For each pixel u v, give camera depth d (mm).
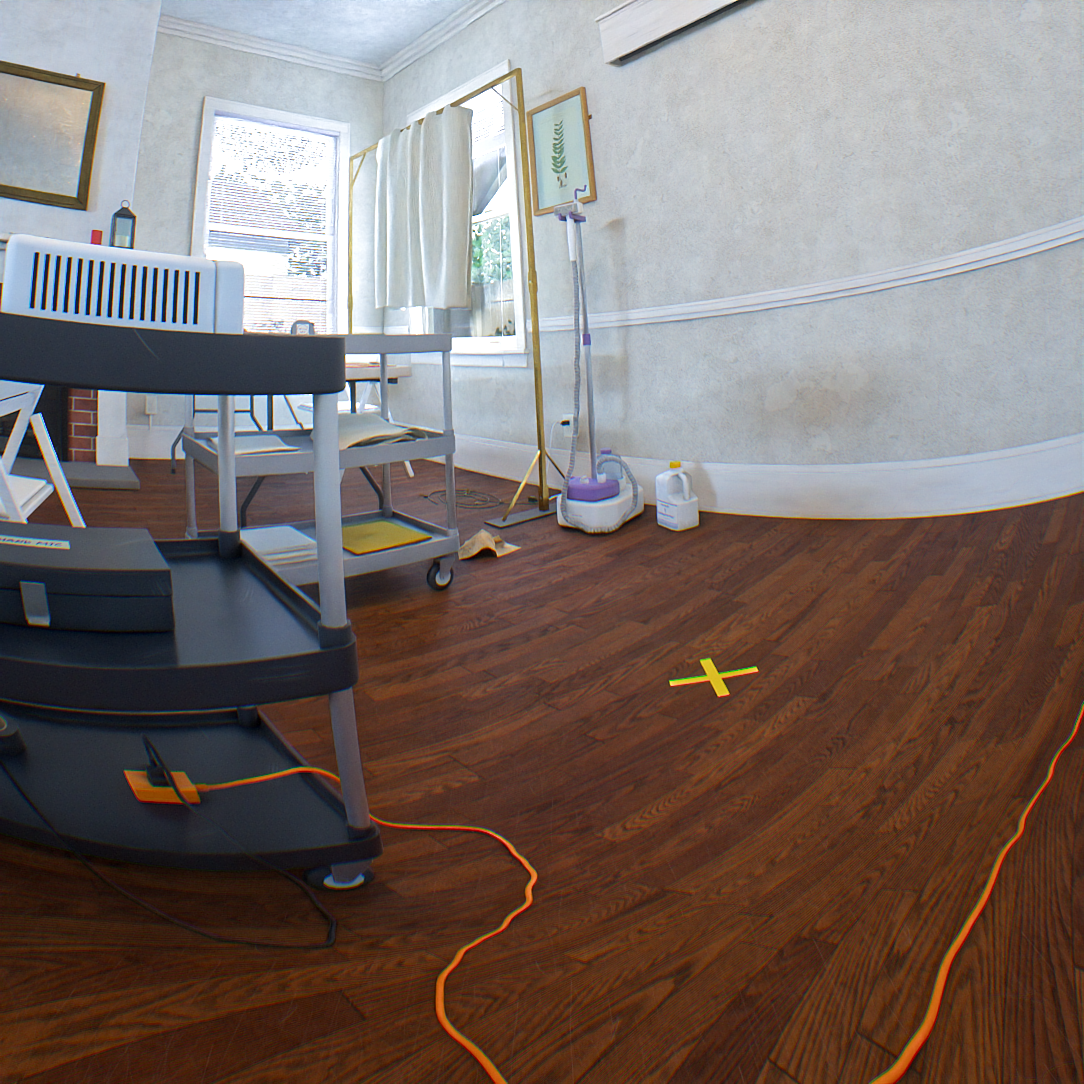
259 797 425
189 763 476
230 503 804
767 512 1988
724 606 1293
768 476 2046
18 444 1203
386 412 2164
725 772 549
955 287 1703
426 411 3974
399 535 1772
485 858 390
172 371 510
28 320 451
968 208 1733
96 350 477
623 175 3087
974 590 868
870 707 594
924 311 1773
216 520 2260
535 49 3859
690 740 693
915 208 1896
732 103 2653
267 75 4817
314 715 868
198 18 4468
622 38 3129
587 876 305
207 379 526
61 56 3499
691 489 2145
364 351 1789
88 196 3337
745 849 275
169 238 3953
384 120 5284
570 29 3635
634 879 270
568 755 713
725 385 2344
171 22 4433
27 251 490
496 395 3463
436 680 1060
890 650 785
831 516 1775
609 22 3226
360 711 903
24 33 3393
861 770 387
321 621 504
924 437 1623
